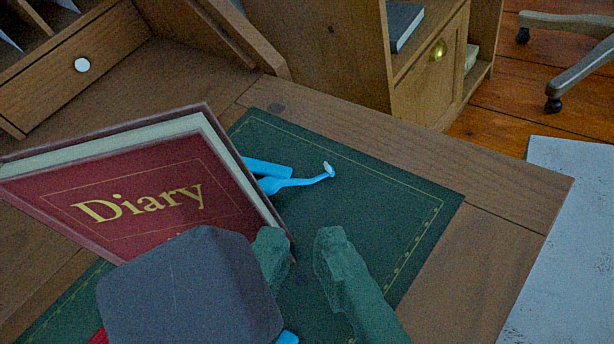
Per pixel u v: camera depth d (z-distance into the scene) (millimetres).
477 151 293
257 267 77
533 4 1535
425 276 246
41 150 188
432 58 862
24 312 317
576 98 1200
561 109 1153
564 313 343
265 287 75
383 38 673
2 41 514
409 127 327
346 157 324
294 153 344
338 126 350
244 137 376
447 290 237
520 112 1226
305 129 359
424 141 313
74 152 182
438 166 294
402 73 804
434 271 246
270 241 198
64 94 508
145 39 563
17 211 403
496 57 1408
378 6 625
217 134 188
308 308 253
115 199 196
